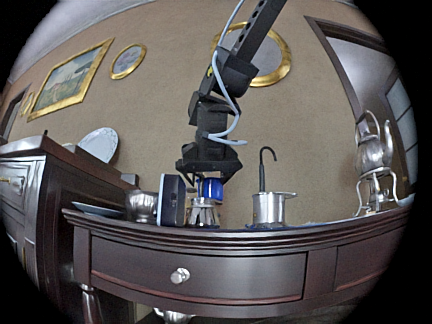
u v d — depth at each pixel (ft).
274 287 0.679
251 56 0.979
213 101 1.156
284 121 2.504
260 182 1.131
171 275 0.705
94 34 4.949
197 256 0.796
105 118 3.128
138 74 3.379
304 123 2.441
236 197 2.271
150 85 3.186
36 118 3.919
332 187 2.067
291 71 2.798
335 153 2.206
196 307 0.694
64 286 0.931
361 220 0.626
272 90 2.716
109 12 5.221
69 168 1.256
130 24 4.482
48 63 5.388
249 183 2.302
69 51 5.029
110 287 0.778
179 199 0.969
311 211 2.029
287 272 0.694
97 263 0.845
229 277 0.737
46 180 1.012
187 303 0.708
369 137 1.485
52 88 4.204
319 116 2.435
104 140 2.901
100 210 0.954
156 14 4.397
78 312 0.945
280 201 1.025
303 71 2.765
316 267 0.664
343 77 2.550
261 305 0.650
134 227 0.812
